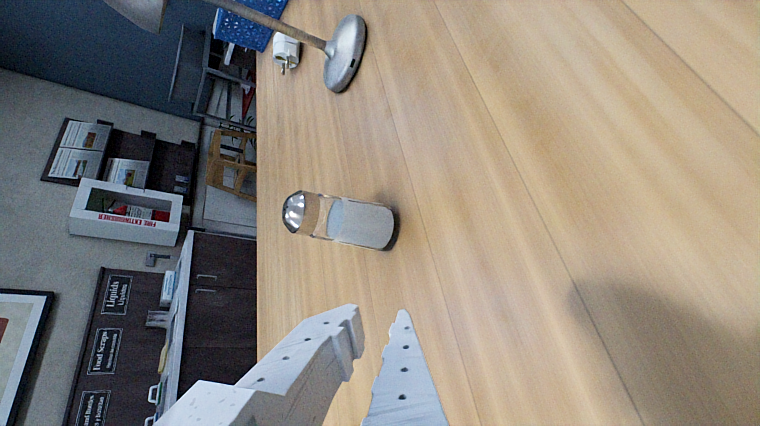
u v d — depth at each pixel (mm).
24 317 2307
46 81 3280
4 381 2111
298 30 467
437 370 273
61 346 2341
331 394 124
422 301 299
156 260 2908
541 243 219
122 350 2460
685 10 176
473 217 268
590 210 198
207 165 3424
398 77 388
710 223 155
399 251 337
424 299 298
